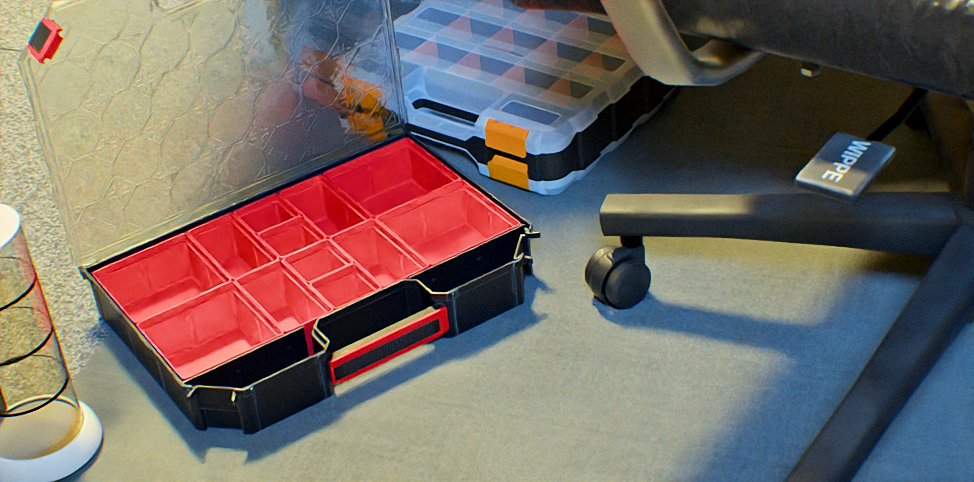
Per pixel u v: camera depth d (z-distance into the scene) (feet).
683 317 5.536
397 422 5.246
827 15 4.070
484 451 5.108
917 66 3.981
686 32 4.306
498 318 5.616
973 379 5.163
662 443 5.067
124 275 5.757
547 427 5.169
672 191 6.115
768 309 5.529
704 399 5.207
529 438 5.137
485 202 5.862
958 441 4.951
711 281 5.675
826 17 4.072
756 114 6.479
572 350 5.451
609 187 6.169
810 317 5.477
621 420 5.165
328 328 5.423
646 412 5.184
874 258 5.696
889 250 5.158
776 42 4.166
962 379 5.168
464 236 5.966
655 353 5.403
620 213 5.435
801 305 5.530
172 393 5.357
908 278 5.593
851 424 4.506
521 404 5.264
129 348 5.618
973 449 4.918
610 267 5.505
